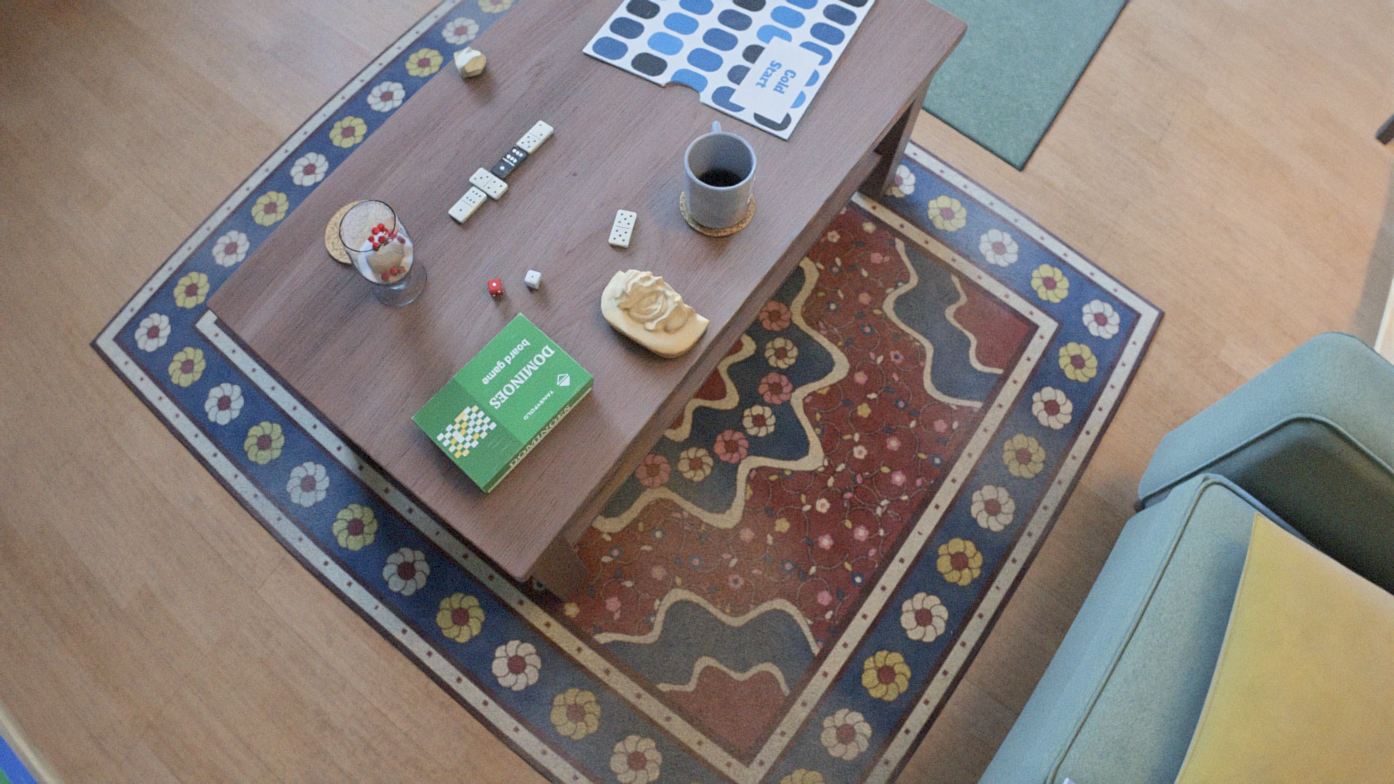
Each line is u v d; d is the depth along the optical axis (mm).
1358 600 795
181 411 1402
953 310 1508
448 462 949
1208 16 1836
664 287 974
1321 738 728
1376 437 808
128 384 1418
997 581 1333
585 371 950
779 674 1276
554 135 1113
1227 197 1633
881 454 1408
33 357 1437
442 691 1256
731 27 1185
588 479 947
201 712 1222
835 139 1121
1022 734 1061
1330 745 723
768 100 1137
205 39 1729
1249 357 1498
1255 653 797
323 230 1055
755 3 1204
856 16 1201
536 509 933
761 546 1348
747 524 1361
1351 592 802
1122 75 1742
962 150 1644
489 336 1006
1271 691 766
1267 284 1559
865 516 1369
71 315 1471
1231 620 851
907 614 1312
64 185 1583
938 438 1420
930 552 1349
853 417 1430
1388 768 710
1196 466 1066
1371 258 1597
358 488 1364
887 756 1232
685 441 1408
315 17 1748
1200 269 1565
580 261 1045
